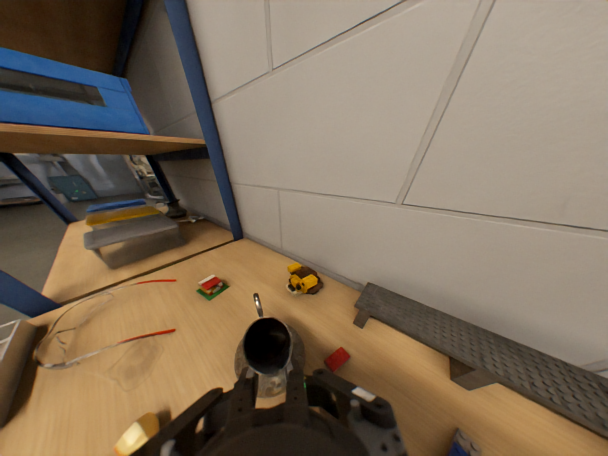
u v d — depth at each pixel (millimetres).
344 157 222
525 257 156
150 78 477
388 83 161
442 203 178
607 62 97
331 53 179
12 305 265
